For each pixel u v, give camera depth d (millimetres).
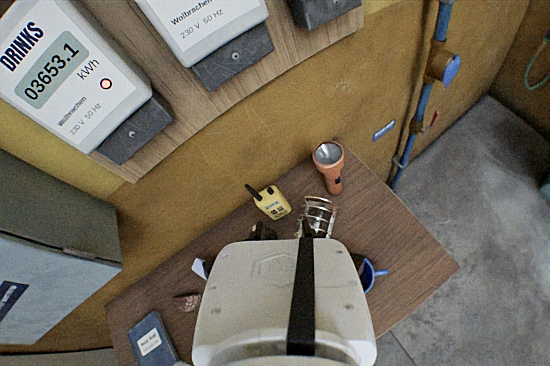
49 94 151
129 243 474
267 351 74
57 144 237
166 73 260
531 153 1066
